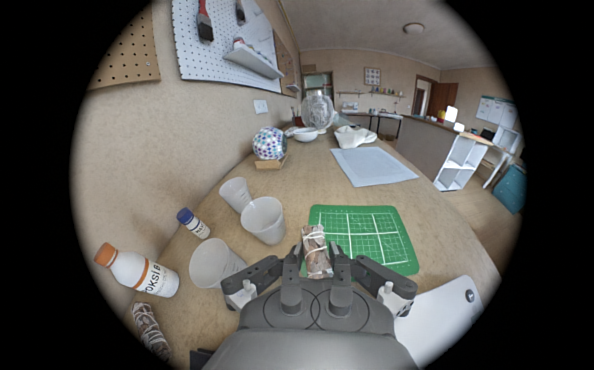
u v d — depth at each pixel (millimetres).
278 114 921
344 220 173
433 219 124
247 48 241
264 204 229
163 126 147
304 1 487
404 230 130
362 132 470
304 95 2454
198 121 244
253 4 221
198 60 163
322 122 573
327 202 215
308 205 215
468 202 569
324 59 1962
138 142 97
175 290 69
